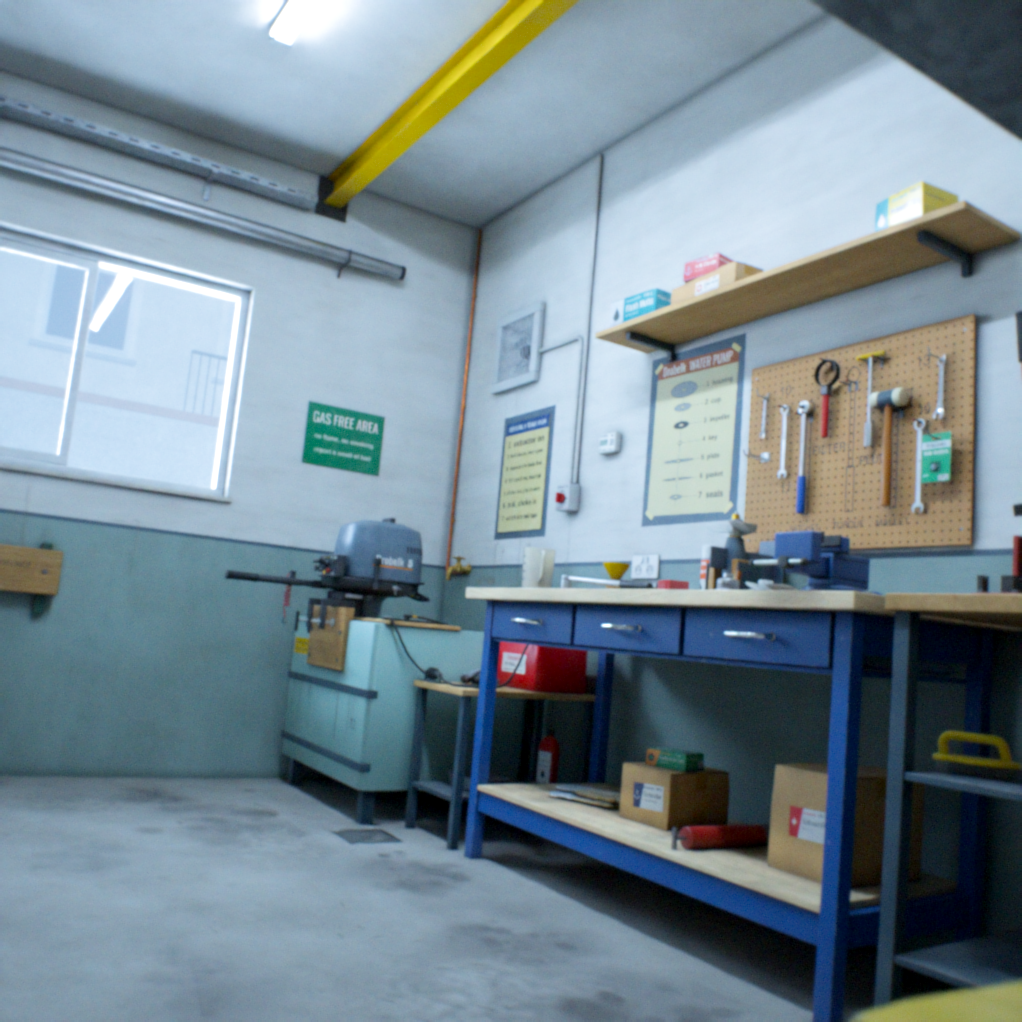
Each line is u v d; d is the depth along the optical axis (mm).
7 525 3731
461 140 4117
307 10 3201
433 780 3581
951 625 2155
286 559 4353
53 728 3773
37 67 3764
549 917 2500
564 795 2947
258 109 3987
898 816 1789
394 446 4688
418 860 2994
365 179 4265
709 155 3486
